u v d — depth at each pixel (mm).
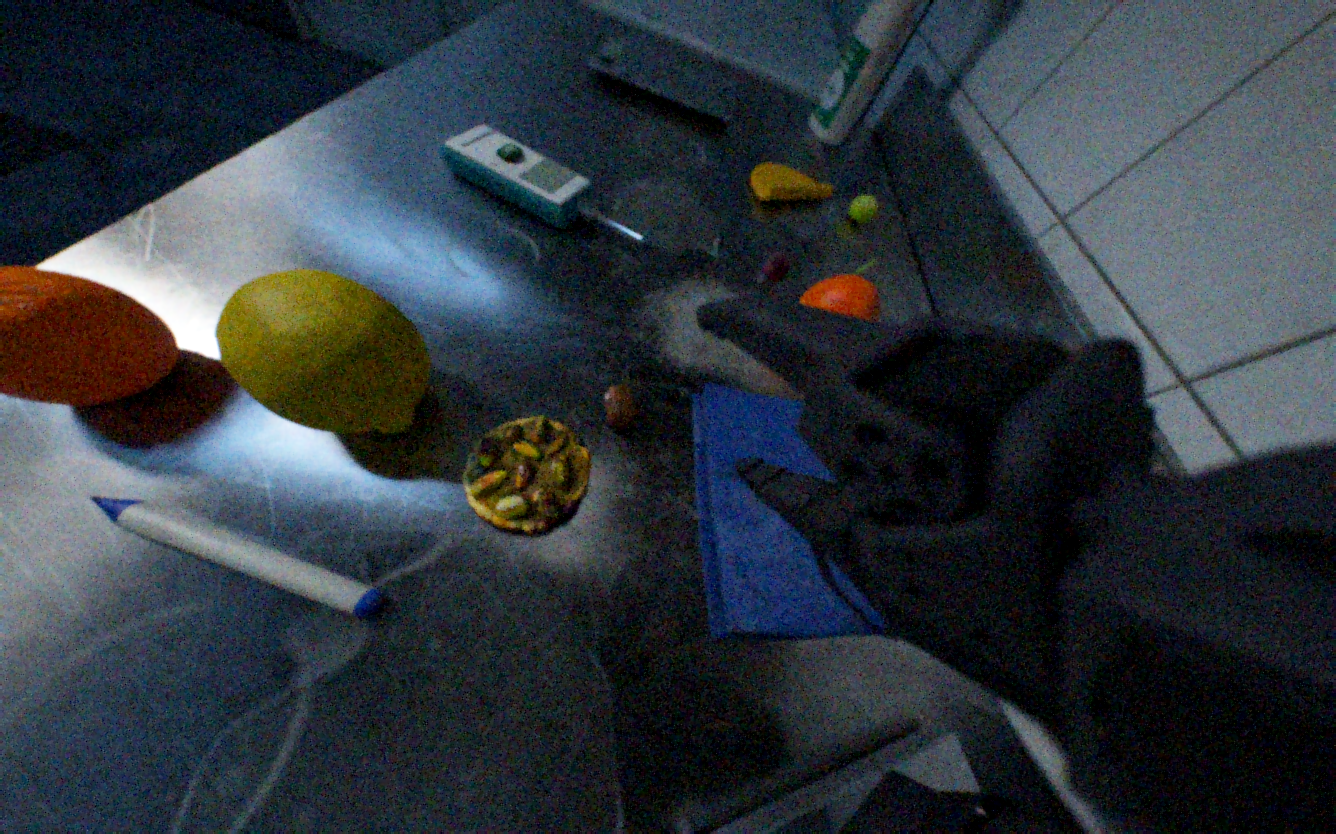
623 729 169
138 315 171
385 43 1825
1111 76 336
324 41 1861
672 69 543
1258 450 204
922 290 441
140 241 226
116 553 156
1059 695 53
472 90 408
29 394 154
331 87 1707
